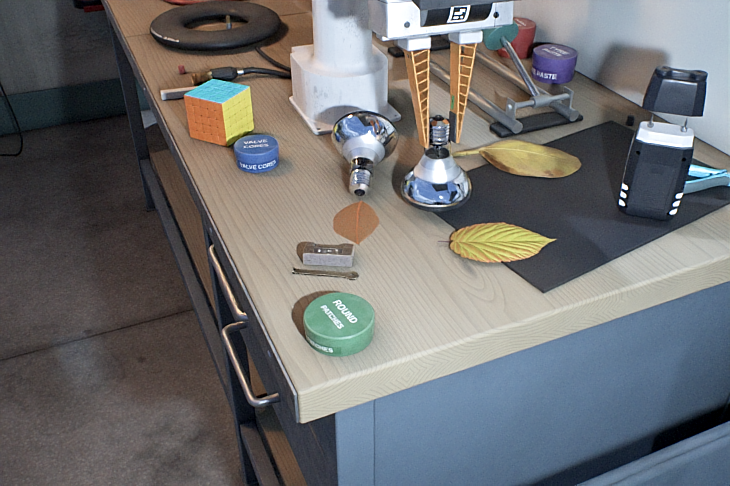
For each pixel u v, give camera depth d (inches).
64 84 117.97
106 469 63.57
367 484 28.97
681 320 32.42
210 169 35.53
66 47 115.10
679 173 29.56
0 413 68.90
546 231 30.66
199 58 47.90
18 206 99.49
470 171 34.93
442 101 42.09
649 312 31.01
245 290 27.67
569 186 33.72
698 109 28.03
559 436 33.47
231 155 36.72
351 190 32.92
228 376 55.34
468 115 40.51
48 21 112.04
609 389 33.06
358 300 25.83
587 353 30.73
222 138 37.26
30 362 74.54
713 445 26.46
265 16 51.40
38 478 62.82
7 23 109.88
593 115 40.45
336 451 27.17
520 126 37.97
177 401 70.07
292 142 37.88
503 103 41.82
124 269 87.57
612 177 34.40
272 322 26.19
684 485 26.90
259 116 40.50
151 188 88.07
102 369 73.67
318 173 35.16
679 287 29.19
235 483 62.33
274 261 29.25
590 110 41.00
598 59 43.58
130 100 89.47
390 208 32.52
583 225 31.02
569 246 29.74
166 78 45.09
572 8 44.66
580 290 27.65
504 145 36.04
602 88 43.56
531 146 36.10
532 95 38.83
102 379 72.52
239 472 63.18
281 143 37.79
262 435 66.61
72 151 112.74
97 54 117.59
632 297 28.20
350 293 26.18
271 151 34.94
